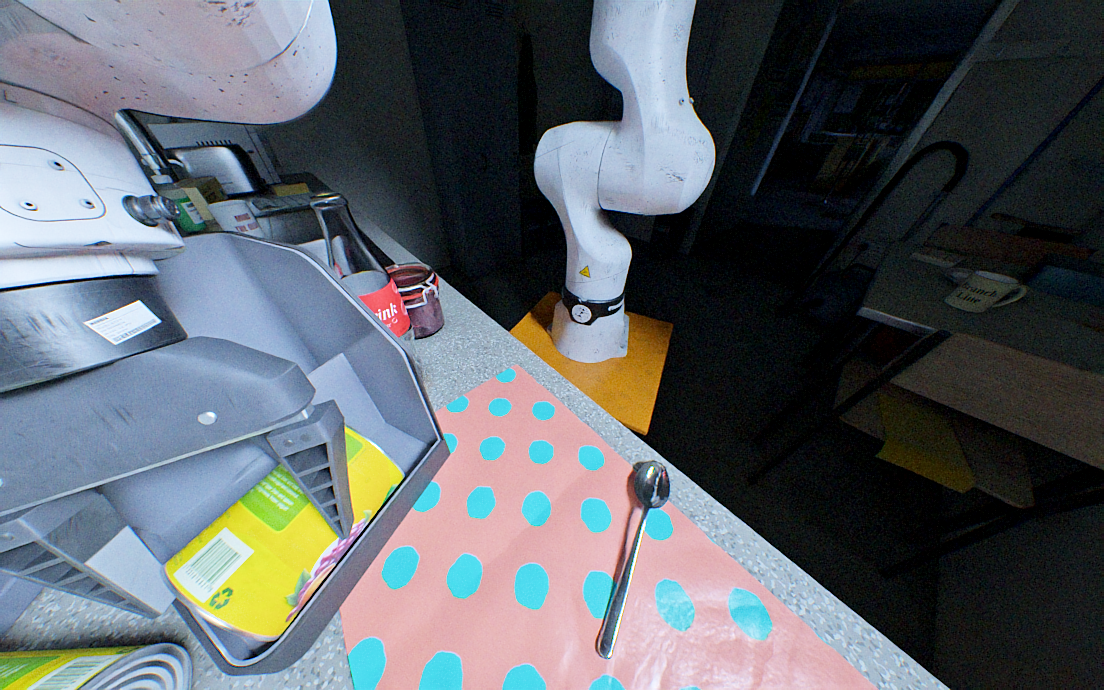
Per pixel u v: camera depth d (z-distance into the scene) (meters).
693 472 1.138
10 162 0.074
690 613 0.176
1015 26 1.261
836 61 5.817
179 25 0.074
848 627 0.170
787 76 2.526
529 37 2.084
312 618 0.160
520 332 0.635
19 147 0.075
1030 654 0.577
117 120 0.358
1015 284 0.679
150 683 0.134
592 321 0.501
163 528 0.207
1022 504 0.626
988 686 0.600
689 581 0.189
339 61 1.615
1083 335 0.662
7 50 0.074
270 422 0.122
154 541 0.193
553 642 0.167
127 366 0.100
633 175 0.338
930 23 4.199
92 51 0.084
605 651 0.161
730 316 2.022
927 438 0.762
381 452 0.195
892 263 0.999
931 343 0.596
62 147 0.083
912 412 0.830
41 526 0.109
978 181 1.505
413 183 2.194
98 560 0.121
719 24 2.030
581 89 2.705
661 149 0.314
